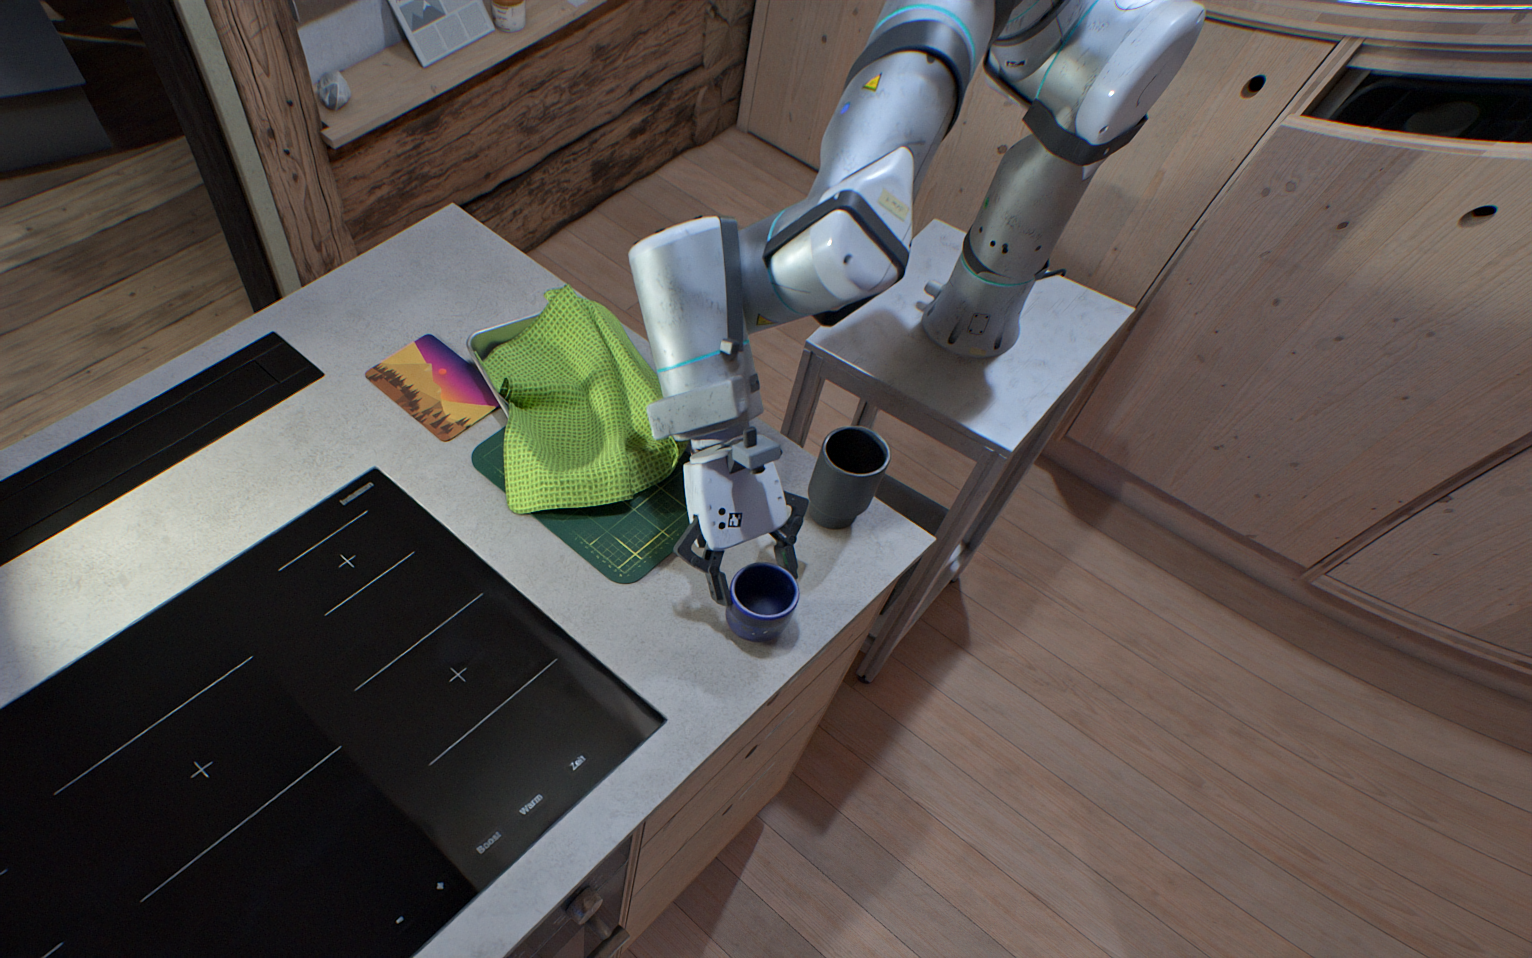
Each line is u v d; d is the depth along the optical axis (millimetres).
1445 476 1796
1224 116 1724
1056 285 1581
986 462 1445
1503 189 1523
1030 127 1244
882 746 1998
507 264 1349
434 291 1318
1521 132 2007
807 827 1903
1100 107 1172
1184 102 1746
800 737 1523
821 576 1089
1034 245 1342
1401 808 1954
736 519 963
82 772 950
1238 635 2152
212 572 1076
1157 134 1790
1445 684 2095
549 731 982
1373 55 1629
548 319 1238
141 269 2695
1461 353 1659
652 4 2546
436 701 997
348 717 986
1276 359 1809
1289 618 2176
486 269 1343
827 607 1067
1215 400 1941
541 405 1193
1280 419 1883
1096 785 1963
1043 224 1314
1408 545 1943
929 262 1608
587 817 935
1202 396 1953
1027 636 2142
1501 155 1506
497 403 1213
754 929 1798
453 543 1103
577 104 2548
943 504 2330
